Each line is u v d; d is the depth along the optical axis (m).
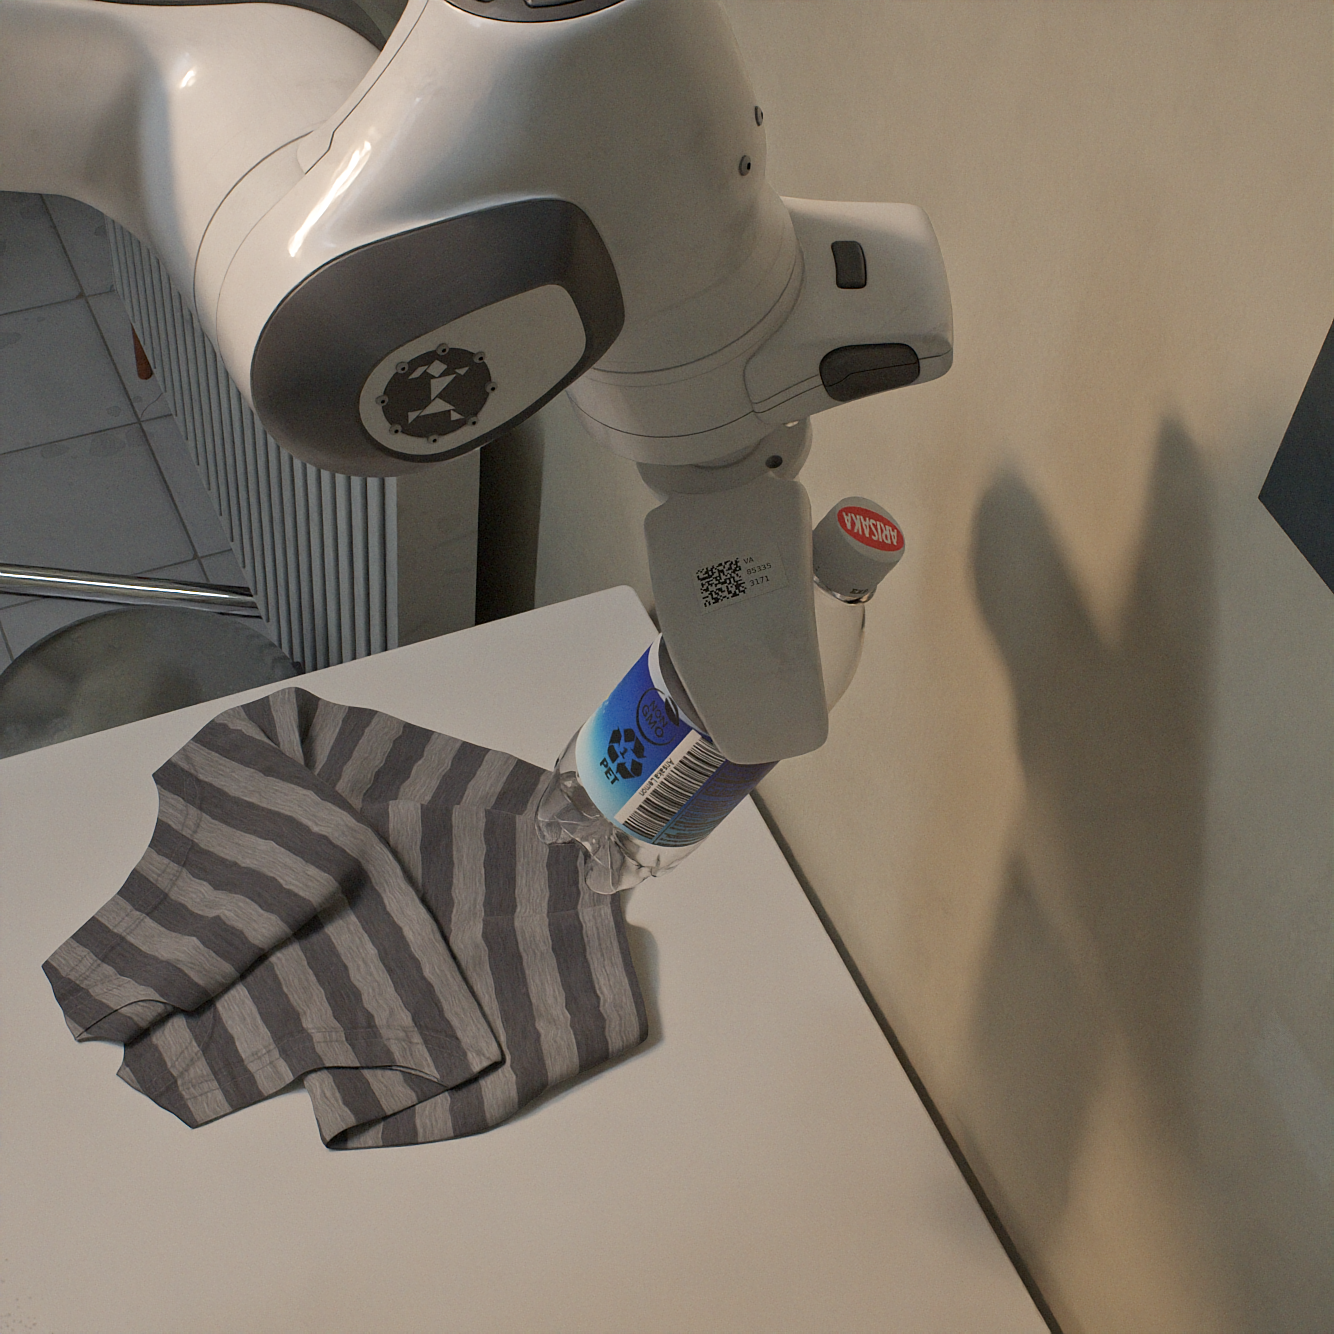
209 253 0.670
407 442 0.671
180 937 1.177
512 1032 1.171
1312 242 0.715
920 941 1.151
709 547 0.769
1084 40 0.799
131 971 1.171
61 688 1.726
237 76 0.690
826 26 0.972
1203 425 0.796
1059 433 0.887
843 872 1.221
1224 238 0.756
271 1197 1.109
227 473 1.989
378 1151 1.129
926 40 0.899
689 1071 1.171
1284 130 0.713
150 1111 1.131
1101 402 0.853
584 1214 1.118
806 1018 1.197
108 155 0.711
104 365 2.470
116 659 1.743
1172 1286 1.001
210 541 2.332
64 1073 1.140
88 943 1.182
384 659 1.317
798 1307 1.099
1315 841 0.804
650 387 0.725
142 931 1.189
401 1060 1.150
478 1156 1.132
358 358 0.644
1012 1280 1.117
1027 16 0.828
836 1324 1.095
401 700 1.300
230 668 1.754
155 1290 1.076
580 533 1.477
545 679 1.319
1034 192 0.856
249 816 1.228
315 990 1.170
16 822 1.227
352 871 1.199
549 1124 1.146
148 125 0.702
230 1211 1.103
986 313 0.914
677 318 0.706
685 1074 1.170
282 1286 1.083
